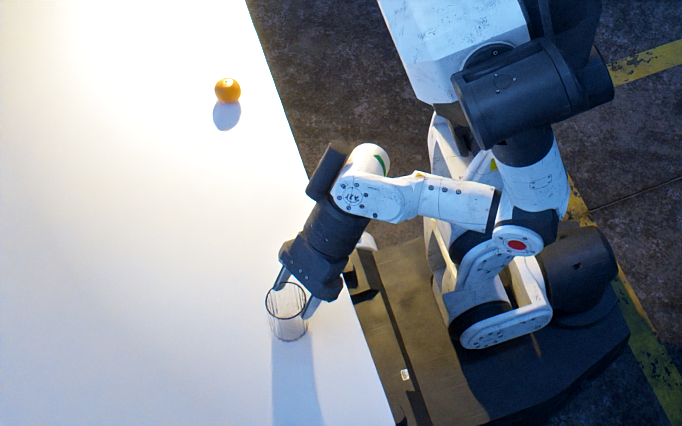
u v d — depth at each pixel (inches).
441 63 66.80
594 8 70.36
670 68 133.88
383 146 126.00
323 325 81.22
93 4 97.13
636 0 139.69
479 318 100.51
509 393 103.47
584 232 105.35
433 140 86.57
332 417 77.41
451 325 101.28
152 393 77.86
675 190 124.29
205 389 78.17
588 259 103.72
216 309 81.58
